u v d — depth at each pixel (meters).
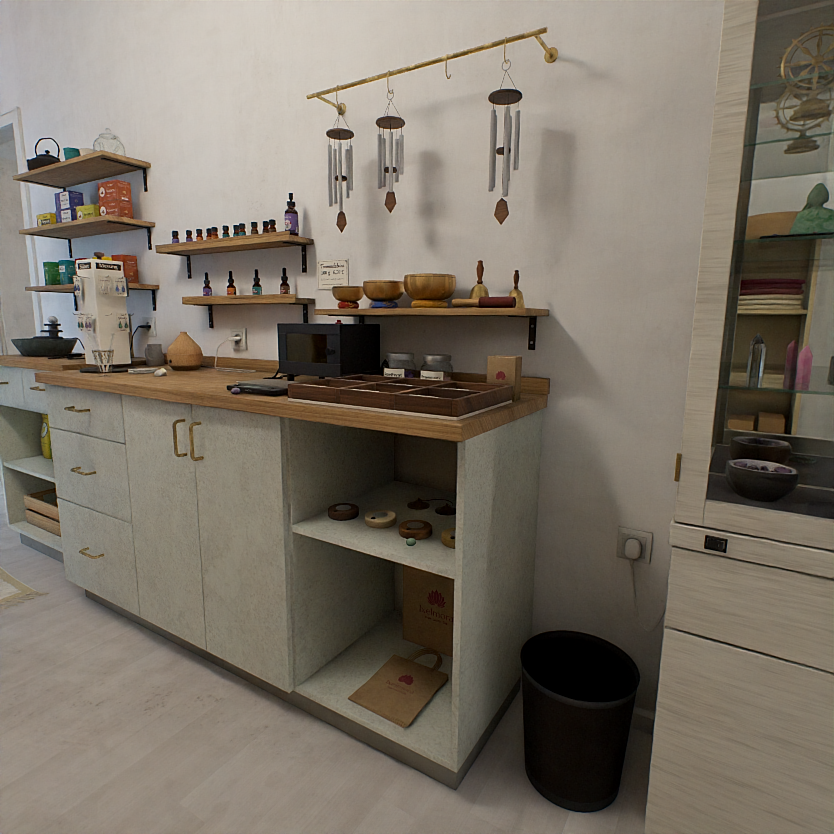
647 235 1.293
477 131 1.481
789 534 0.870
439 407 1.091
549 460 1.504
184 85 2.076
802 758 0.908
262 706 1.538
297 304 1.853
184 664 1.722
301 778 1.298
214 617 1.589
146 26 2.144
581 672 1.401
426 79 1.540
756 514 0.891
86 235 2.544
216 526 1.522
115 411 1.720
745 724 0.948
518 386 1.349
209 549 1.555
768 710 0.926
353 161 1.711
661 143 1.251
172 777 1.298
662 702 1.020
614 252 1.338
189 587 1.637
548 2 1.338
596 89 1.308
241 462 1.425
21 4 2.602
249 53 1.878
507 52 1.408
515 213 1.457
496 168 1.467
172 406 1.553
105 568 1.899
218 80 1.976
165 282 2.310
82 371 1.933
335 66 1.697
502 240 1.487
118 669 1.694
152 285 2.306
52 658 1.746
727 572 0.929
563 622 1.550
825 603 0.860
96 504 1.869
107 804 1.224
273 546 1.404
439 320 1.627
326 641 1.553
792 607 0.885
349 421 1.177
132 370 1.927
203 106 2.036
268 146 1.892
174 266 2.262
